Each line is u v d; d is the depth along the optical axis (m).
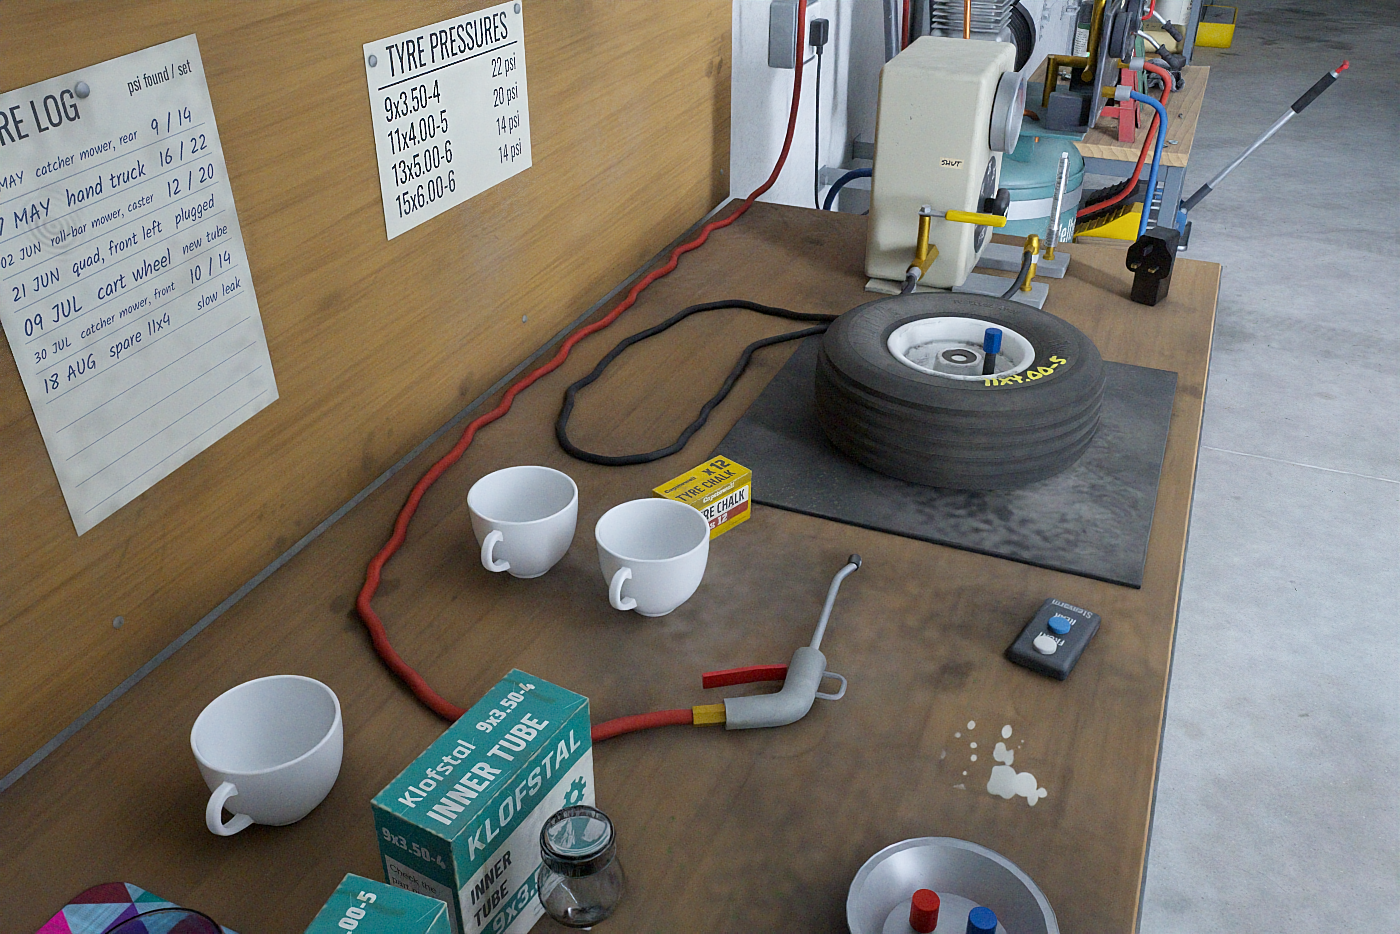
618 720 0.840
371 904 0.573
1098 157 2.801
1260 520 2.628
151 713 0.868
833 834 0.772
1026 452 1.083
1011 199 2.207
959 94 1.406
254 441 0.975
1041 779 0.813
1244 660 2.224
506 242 1.277
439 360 1.203
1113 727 0.856
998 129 1.460
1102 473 1.147
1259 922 1.728
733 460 1.167
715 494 1.038
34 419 0.778
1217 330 3.487
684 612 0.970
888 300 1.252
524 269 1.324
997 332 1.128
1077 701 0.880
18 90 0.720
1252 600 2.381
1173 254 1.485
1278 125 3.852
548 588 0.997
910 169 1.472
